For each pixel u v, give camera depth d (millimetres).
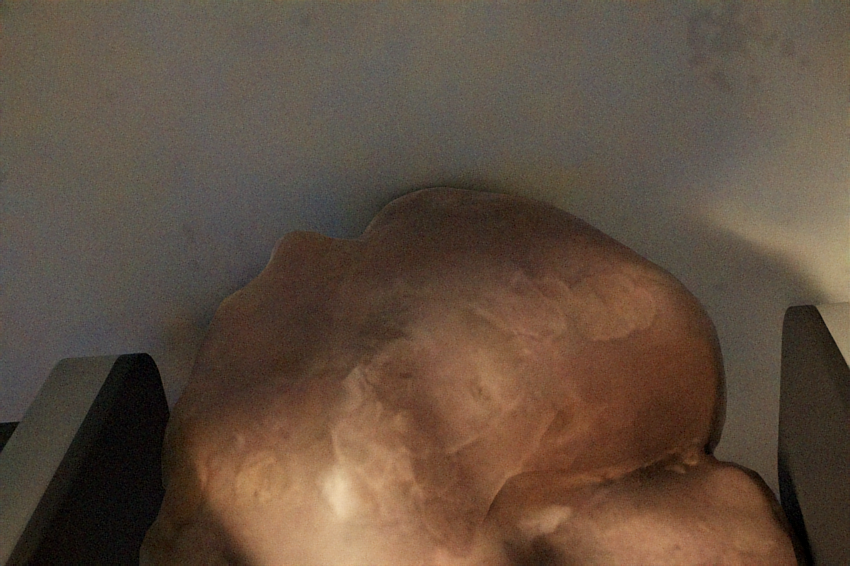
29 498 79
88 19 94
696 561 87
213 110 99
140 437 94
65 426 86
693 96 105
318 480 82
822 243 114
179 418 90
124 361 94
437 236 94
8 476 81
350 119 101
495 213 97
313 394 85
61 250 102
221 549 83
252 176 102
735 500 92
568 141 105
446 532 81
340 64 99
